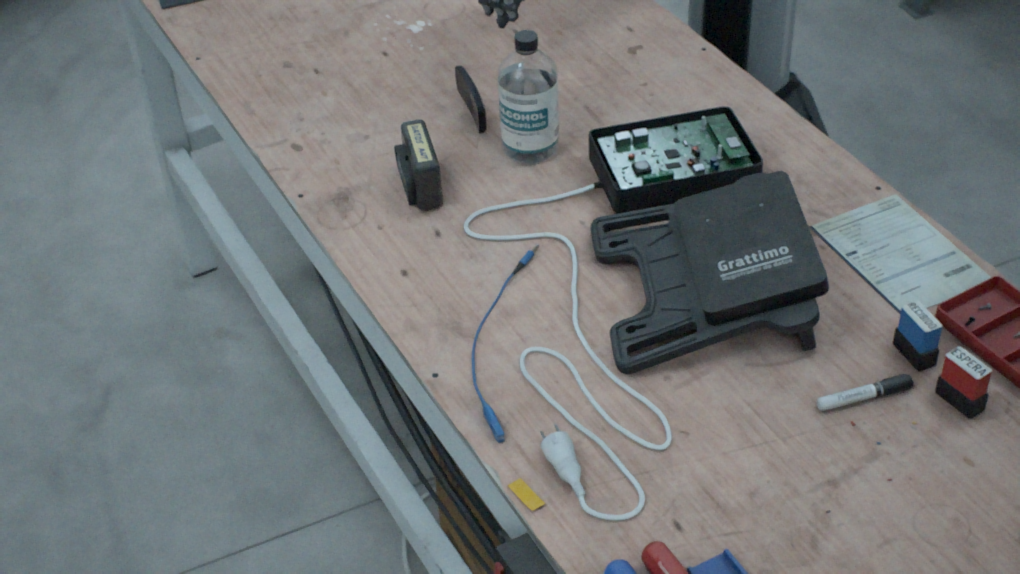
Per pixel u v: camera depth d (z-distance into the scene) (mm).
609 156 2109
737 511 1668
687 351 1824
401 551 2670
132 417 2951
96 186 3527
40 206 3478
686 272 1910
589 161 2167
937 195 3355
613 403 1802
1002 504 1658
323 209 2112
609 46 2393
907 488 1682
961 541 1623
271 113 2296
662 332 1847
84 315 3185
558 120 2156
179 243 3250
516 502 1693
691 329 1853
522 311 1932
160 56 2889
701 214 1942
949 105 3611
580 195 2108
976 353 1833
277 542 2698
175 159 2998
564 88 2310
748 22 3101
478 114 2198
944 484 1684
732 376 1827
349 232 2070
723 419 1774
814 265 1814
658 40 2400
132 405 2976
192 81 2442
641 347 1854
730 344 1869
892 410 1772
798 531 1643
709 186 2067
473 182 2142
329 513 2744
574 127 2232
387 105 2298
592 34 2422
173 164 2986
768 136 2192
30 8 4160
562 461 1701
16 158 3626
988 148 3476
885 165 3446
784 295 1800
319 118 2280
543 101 2095
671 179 2060
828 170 2125
